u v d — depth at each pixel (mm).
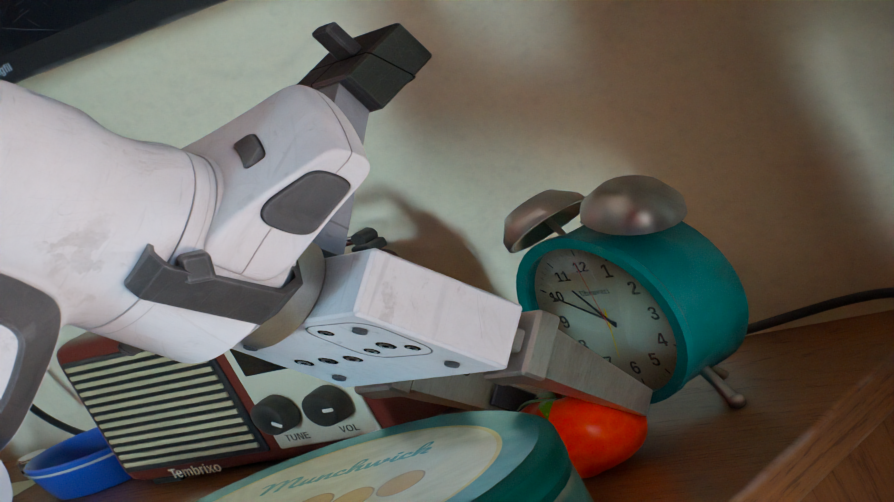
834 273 957
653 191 844
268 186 699
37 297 677
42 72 1086
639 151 986
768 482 763
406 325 736
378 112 1067
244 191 704
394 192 1089
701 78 946
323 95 741
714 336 857
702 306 848
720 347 866
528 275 897
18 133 663
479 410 864
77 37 1053
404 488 709
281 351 799
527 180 1034
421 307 742
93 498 1163
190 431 1086
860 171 922
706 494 762
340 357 791
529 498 674
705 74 943
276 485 783
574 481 712
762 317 993
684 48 943
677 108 961
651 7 942
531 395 873
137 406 1101
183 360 739
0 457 1424
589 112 991
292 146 707
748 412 851
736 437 821
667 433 865
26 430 1389
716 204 976
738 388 894
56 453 1233
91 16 1038
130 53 1150
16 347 671
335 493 737
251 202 698
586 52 975
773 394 864
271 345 754
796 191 947
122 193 687
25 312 671
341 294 735
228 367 1047
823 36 898
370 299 728
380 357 779
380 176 1089
